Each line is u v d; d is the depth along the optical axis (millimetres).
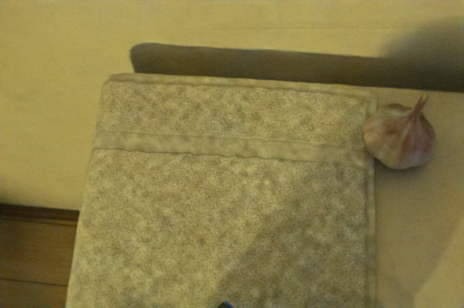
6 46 595
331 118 522
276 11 503
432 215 494
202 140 520
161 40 563
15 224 1270
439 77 582
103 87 547
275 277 478
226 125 523
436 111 525
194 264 484
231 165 511
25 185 1078
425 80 590
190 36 552
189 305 473
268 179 506
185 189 506
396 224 493
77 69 632
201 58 589
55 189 1084
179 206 501
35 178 1030
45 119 771
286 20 514
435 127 520
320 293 472
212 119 526
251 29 532
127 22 537
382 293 474
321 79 609
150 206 502
